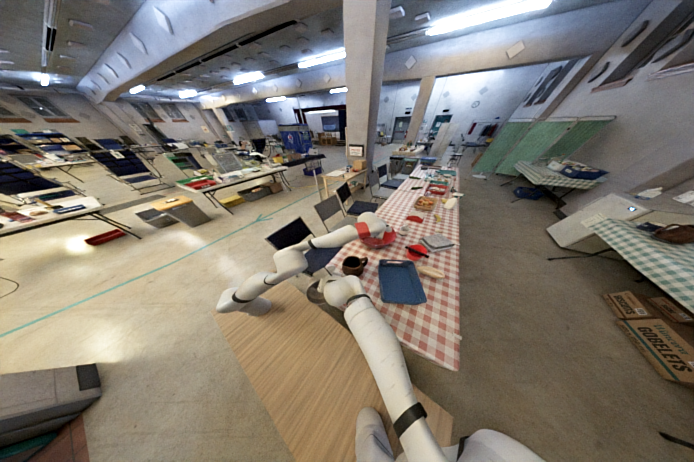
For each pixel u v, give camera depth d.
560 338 1.072
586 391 0.861
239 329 0.700
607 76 3.066
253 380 0.558
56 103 7.862
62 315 1.288
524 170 2.830
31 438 0.772
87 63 5.171
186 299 1.383
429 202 1.546
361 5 1.649
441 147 5.880
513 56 3.976
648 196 1.378
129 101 9.626
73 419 0.820
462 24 3.426
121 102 9.325
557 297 1.318
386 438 0.370
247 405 0.847
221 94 9.751
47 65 4.972
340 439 0.449
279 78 7.277
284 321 0.724
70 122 8.330
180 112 11.525
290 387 0.541
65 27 3.369
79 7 2.839
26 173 2.351
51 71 5.759
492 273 1.541
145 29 3.196
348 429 0.463
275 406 0.505
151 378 0.948
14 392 0.721
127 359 1.030
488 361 0.978
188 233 2.256
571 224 1.799
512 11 3.062
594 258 1.674
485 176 4.231
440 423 0.469
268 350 0.632
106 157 2.889
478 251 1.805
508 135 3.123
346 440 0.447
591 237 1.592
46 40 3.614
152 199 3.388
